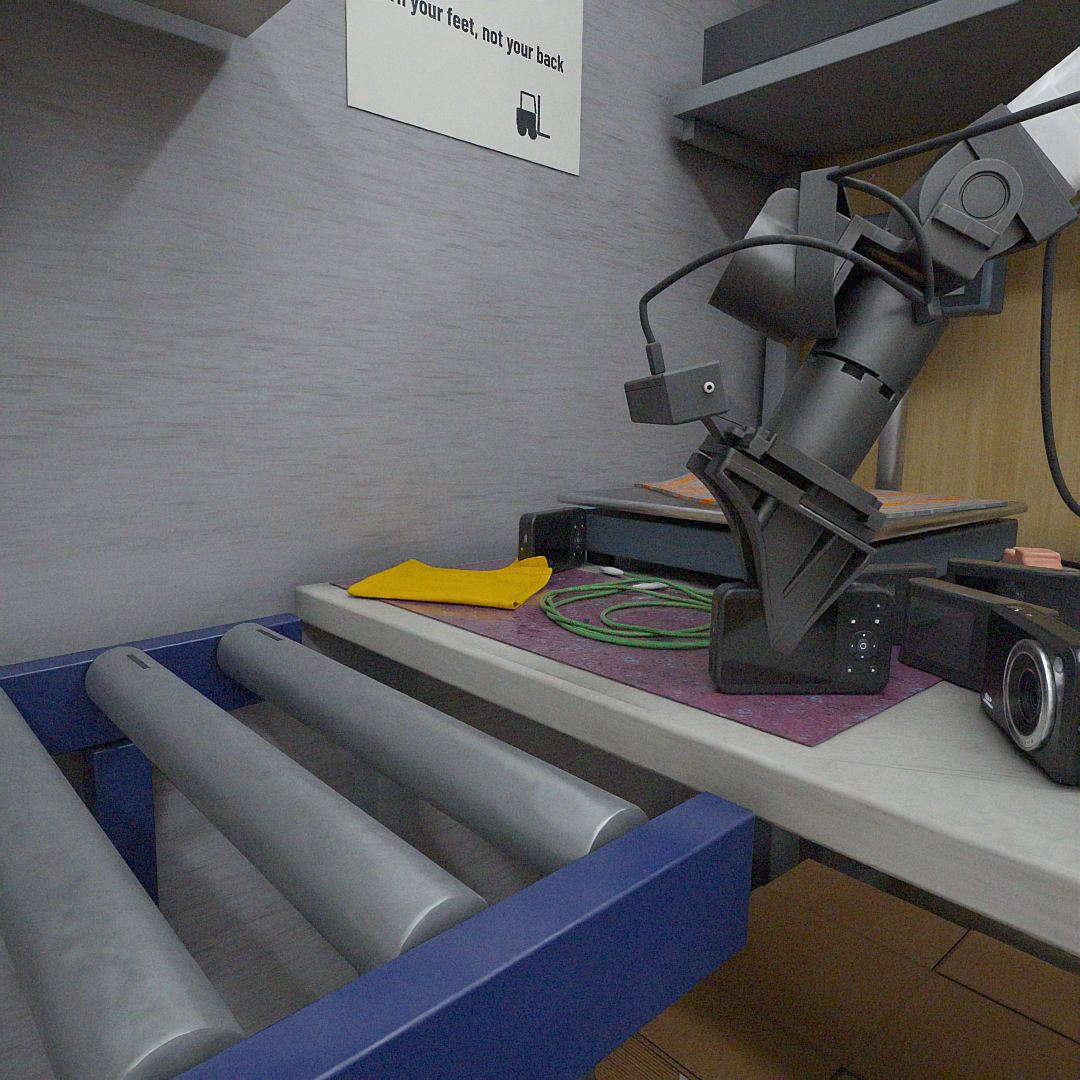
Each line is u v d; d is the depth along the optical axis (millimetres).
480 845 960
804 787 366
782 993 936
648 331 460
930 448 1087
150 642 634
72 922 283
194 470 685
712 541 750
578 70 917
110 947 268
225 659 634
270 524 736
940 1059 843
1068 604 571
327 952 833
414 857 321
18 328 588
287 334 725
